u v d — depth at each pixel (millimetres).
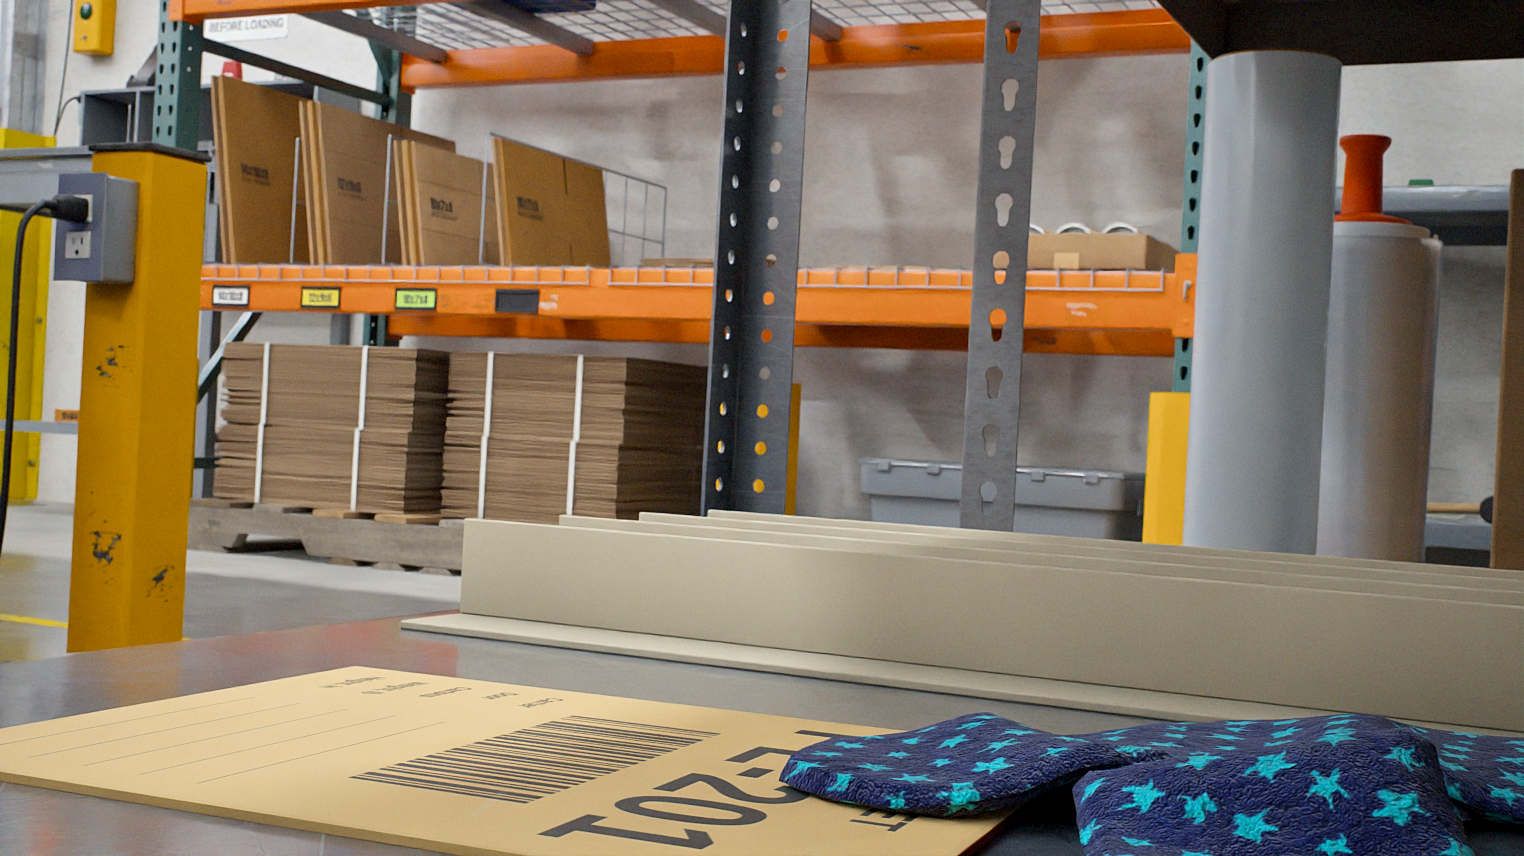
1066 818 466
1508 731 638
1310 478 1178
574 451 3831
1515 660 638
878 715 623
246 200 4263
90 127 5532
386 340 4985
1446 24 1740
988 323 1152
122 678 616
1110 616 703
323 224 4101
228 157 4223
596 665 714
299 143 4466
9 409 1756
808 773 464
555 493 3855
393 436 3961
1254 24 1822
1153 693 690
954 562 733
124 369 1886
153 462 1903
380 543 3897
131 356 1882
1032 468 3379
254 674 641
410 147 3998
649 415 3908
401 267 3932
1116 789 427
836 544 849
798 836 418
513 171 3926
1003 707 658
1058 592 713
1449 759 501
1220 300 1184
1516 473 1414
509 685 631
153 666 648
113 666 643
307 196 4110
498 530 834
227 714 541
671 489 4012
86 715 527
